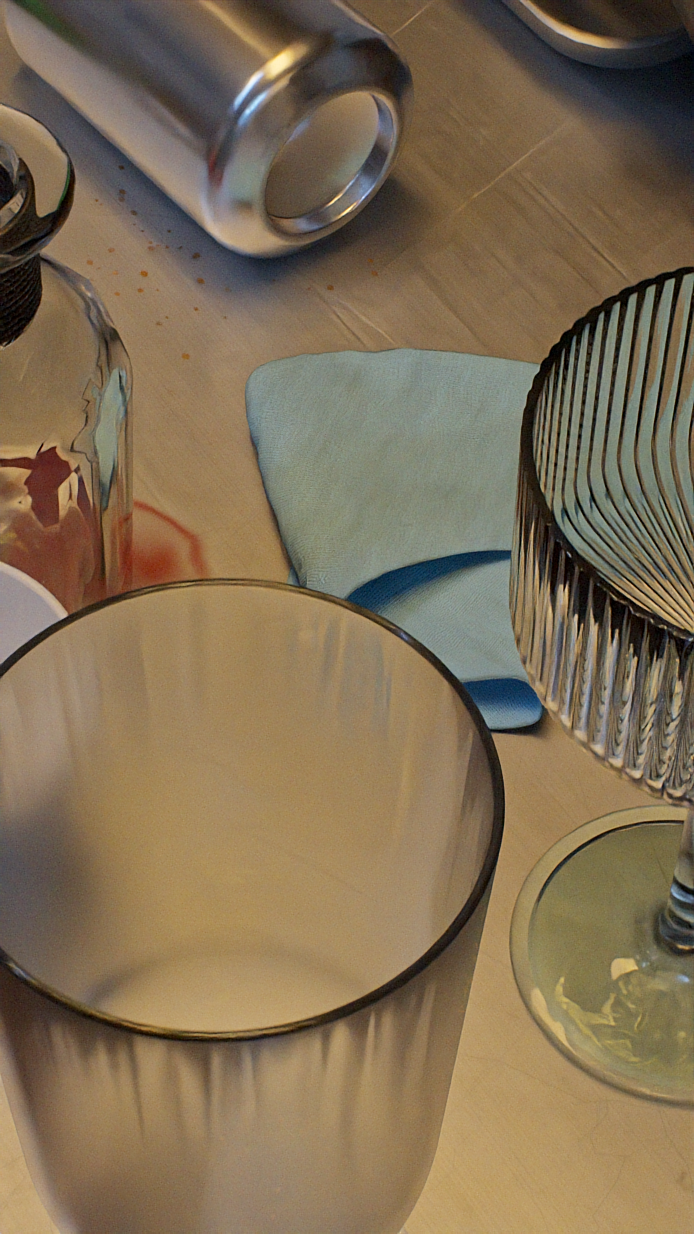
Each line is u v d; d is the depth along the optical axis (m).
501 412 0.637
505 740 0.578
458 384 0.643
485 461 0.624
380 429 0.628
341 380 0.639
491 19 0.735
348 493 0.604
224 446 0.632
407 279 0.669
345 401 0.632
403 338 0.656
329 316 0.660
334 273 0.670
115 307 0.661
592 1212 0.507
